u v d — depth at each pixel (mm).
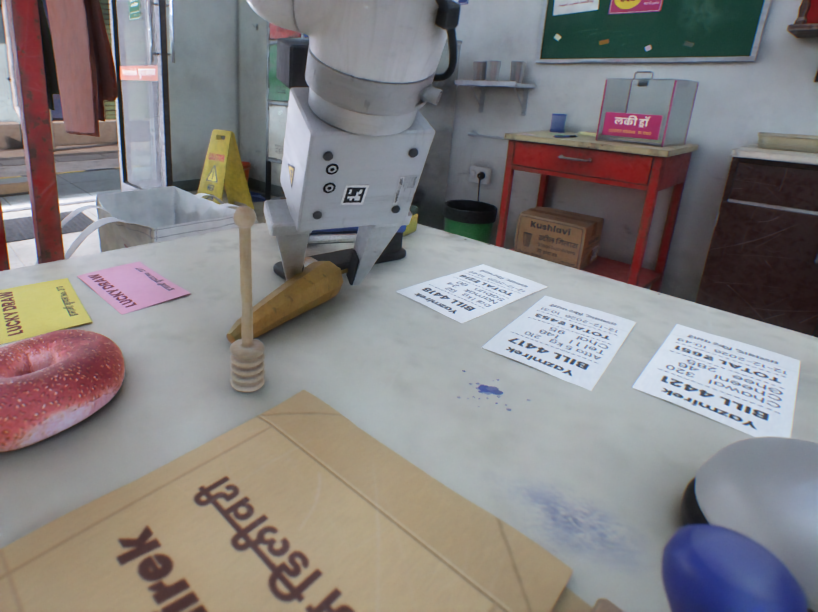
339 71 268
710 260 1709
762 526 169
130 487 211
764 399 292
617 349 346
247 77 4327
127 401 274
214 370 307
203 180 3644
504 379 307
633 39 2071
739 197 1635
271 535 190
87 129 601
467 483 224
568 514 209
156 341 338
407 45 250
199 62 4162
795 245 1537
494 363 324
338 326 369
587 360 329
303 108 305
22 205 3700
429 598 168
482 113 2672
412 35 246
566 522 205
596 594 176
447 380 304
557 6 2282
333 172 307
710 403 287
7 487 213
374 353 333
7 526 195
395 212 345
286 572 175
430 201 2753
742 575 113
